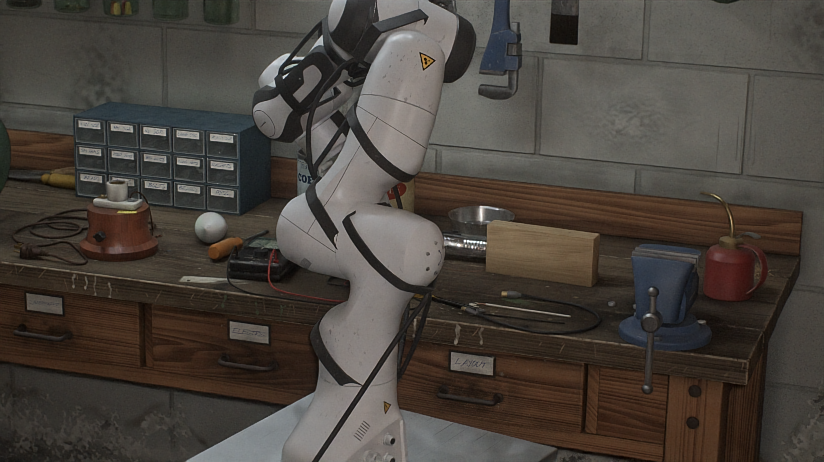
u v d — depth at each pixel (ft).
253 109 9.220
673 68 10.754
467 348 9.555
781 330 10.944
